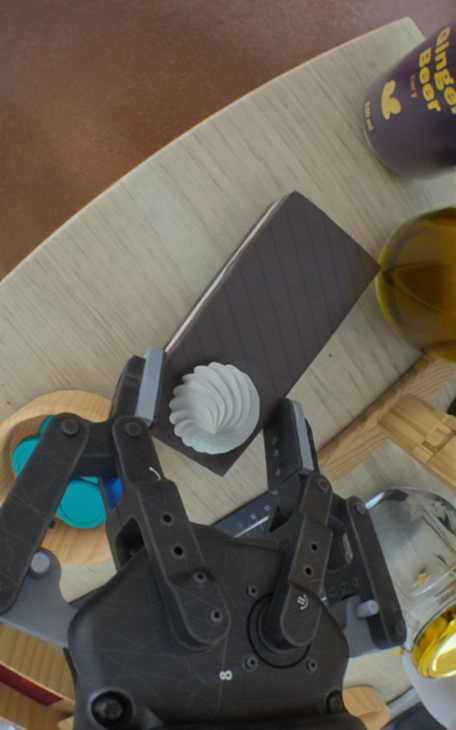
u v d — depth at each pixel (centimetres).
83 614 7.7
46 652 23.9
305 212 14.8
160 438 16.6
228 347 15.9
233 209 18.2
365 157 18.3
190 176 17.5
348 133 17.8
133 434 11.2
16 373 18.8
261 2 72.6
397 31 16.2
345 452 21.9
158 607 8.4
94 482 19.3
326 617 10.3
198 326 15.5
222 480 22.3
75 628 7.4
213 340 15.7
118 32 70.7
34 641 23.8
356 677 31.8
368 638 11.1
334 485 23.7
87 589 23.3
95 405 17.6
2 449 18.2
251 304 15.5
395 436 19.7
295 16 74.8
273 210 15.7
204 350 15.8
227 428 14.3
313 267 15.5
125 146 80.0
